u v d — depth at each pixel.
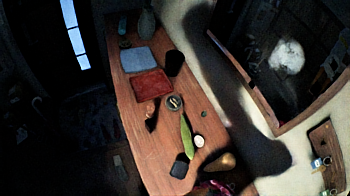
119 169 1.072
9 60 0.618
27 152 0.866
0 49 0.455
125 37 0.804
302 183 0.218
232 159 0.424
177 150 0.487
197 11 0.548
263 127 0.380
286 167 0.290
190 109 0.594
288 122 0.275
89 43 1.218
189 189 0.407
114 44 0.755
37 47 0.883
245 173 0.455
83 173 0.998
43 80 1.110
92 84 1.665
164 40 0.836
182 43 0.743
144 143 0.483
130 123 0.517
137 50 0.724
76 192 0.861
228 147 0.517
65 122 1.395
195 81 0.687
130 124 0.515
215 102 0.604
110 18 0.919
